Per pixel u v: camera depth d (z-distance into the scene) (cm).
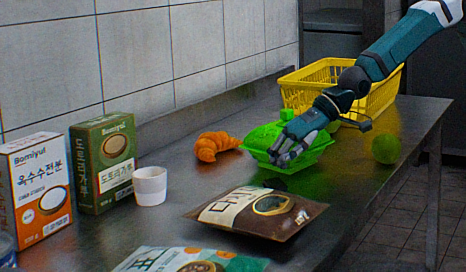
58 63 119.5
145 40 143.8
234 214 100.8
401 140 154.7
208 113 165.1
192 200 115.7
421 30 131.6
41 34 115.1
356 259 213.3
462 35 145.6
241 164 135.7
